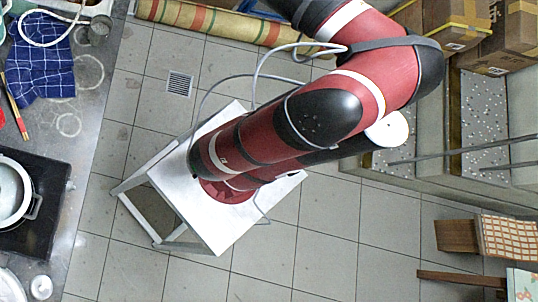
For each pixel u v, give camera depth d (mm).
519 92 1670
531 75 1643
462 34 1590
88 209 1932
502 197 1751
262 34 2046
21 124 1189
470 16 1608
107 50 1273
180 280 1852
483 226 1702
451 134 1670
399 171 1809
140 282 1848
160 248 1780
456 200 1935
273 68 2131
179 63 2134
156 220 1921
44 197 1087
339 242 1901
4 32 1248
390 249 1894
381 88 565
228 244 1251
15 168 1003
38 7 1311
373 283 1855
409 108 1887
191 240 1898
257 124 710
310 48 2043
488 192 1740
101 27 1256
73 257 1874
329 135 595
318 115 589
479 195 1808
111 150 2008
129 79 2108
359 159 1872
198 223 1266
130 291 1838
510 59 1605
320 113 586
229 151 805
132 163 1992
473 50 1689
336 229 1916
